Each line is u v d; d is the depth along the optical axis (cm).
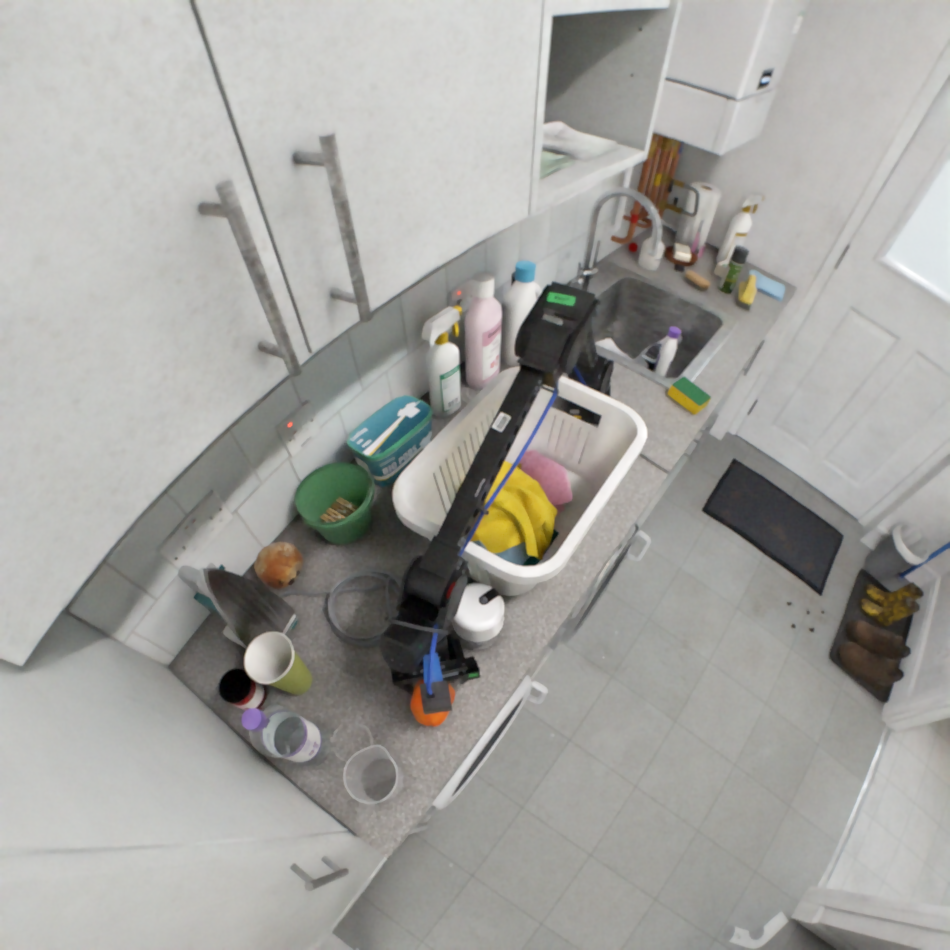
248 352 33.4
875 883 156.4
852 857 159.7
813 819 164.5
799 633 184.1
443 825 168.6
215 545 82.6
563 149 49.3
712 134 71.9
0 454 21.7
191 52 13.7
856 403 153.0
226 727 85.3
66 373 22.3
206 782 50.2
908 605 168.5
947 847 157.7
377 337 80.7
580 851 165.2
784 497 201.0
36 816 21.2
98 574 62.9
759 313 117.9
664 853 163.9
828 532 196.1
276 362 36.5
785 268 121.7
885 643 170.4
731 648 182.8
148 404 29.1
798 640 183.3
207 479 71.2
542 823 168.0
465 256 81.4
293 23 15.5
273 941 77.5
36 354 19.8
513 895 161.9
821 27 56.7
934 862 156.6
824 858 160.4
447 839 167.3
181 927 38.2
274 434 77.4
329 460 95.1
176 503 68.7
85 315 20.8
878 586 188.5
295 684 81.2
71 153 13.7
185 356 29.0
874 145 72.8
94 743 35.3
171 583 78.3
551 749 174.5
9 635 29.4
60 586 31.6
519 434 96.0
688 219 117.6
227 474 74.3
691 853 163.5
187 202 20.5
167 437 32.6
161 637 83.8
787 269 121.6
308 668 89.2
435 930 159.3
